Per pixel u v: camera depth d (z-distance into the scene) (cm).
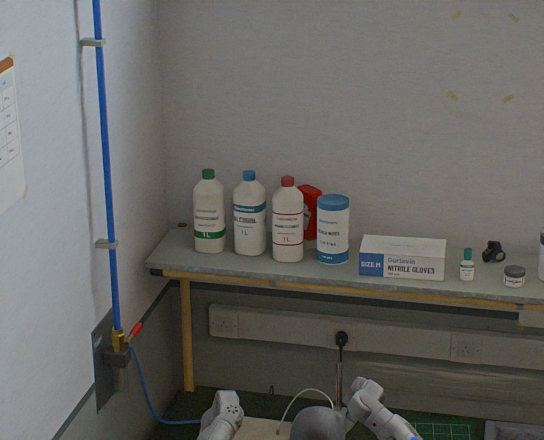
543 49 301.9
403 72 312.5
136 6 305.4
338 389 311.1
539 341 328.0
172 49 325.2
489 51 305.3
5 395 246.6
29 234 252.0
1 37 232.1
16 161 242.8
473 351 332.6
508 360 332.1
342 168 326.4
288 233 311.2
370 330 338.7
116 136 298.5
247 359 355.7
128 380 321.9
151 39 318.7
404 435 259.4
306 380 353.6
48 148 258.2
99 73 273.1
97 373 297.2
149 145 323.9
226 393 278.2
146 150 321.8
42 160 255.6
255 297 347.4
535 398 338.3
